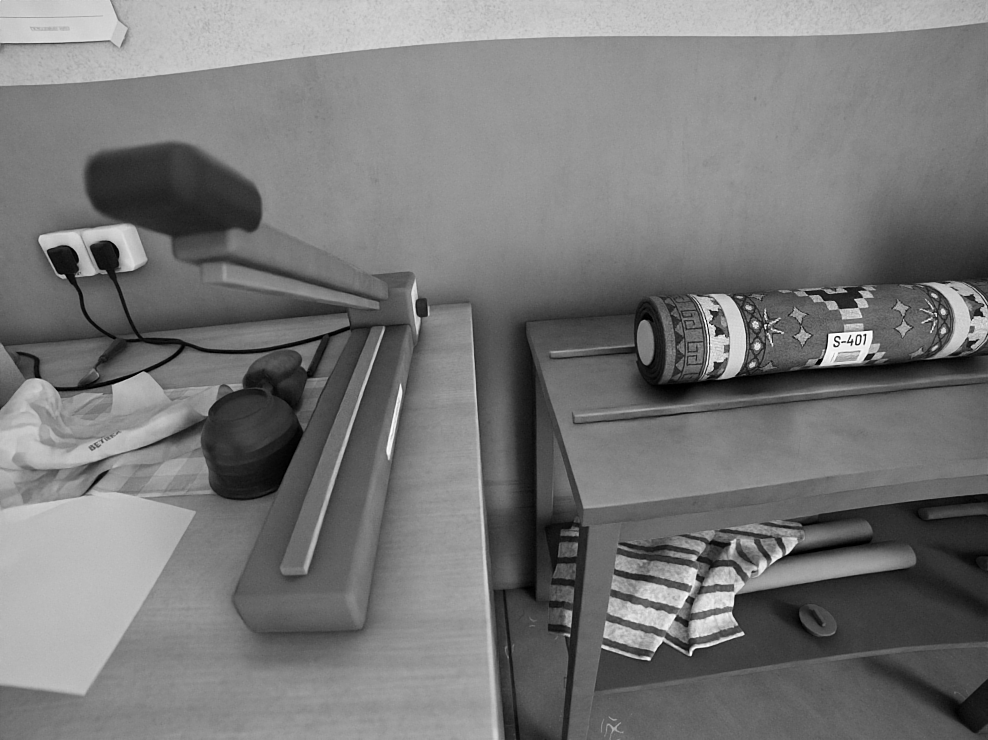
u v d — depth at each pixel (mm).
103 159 177
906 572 922
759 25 694
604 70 720
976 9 701
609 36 695
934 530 1010
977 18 707
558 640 1178
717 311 627
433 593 350
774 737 930
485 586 354
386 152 765
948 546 970
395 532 408
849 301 631
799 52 715
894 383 626
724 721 965
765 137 780
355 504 372
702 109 754
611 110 751
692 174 808
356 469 411
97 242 756
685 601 886
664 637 851
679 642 838
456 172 788
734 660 800
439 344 742
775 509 542
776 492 499
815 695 995
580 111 750
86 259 769
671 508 497
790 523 1006
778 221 856
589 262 880
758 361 628
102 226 776
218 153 742
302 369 616
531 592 1318
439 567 372
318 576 310
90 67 666
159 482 474
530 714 1015
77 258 768
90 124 703
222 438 433
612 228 850
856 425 569
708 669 790
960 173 826
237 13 647
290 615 302
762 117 763
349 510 366
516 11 672
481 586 354
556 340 844
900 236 882
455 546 391
